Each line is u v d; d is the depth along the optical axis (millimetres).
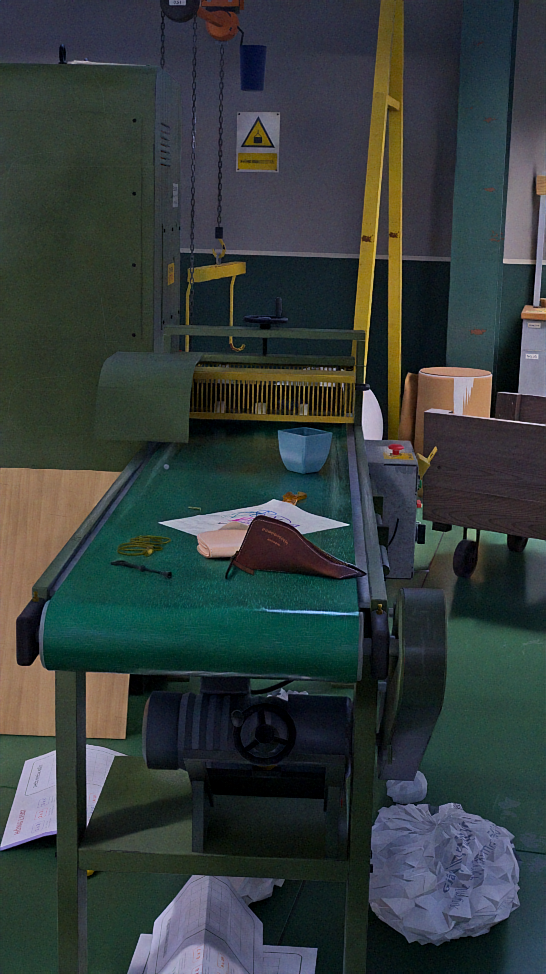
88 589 1994
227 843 2315
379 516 2913
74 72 3544
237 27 6210
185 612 1910
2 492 3728
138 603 1931
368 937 2641
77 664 1909
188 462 2981
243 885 2709
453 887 2609
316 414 3489
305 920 2697
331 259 7337
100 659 1900
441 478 5155
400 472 3297
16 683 3612
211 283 7513
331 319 7404
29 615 1922
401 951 2594
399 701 1881
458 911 2549
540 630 4595
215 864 2276
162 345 3853
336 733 2309
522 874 2906
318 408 3551
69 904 2304
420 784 3227
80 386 3694
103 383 3139
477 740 3631
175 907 2616
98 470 3742
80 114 3537
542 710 3861
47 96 3534
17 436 3732
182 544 2268
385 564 2517
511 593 5028
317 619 1899
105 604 1926
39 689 3607
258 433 3378
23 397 3708
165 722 2327
